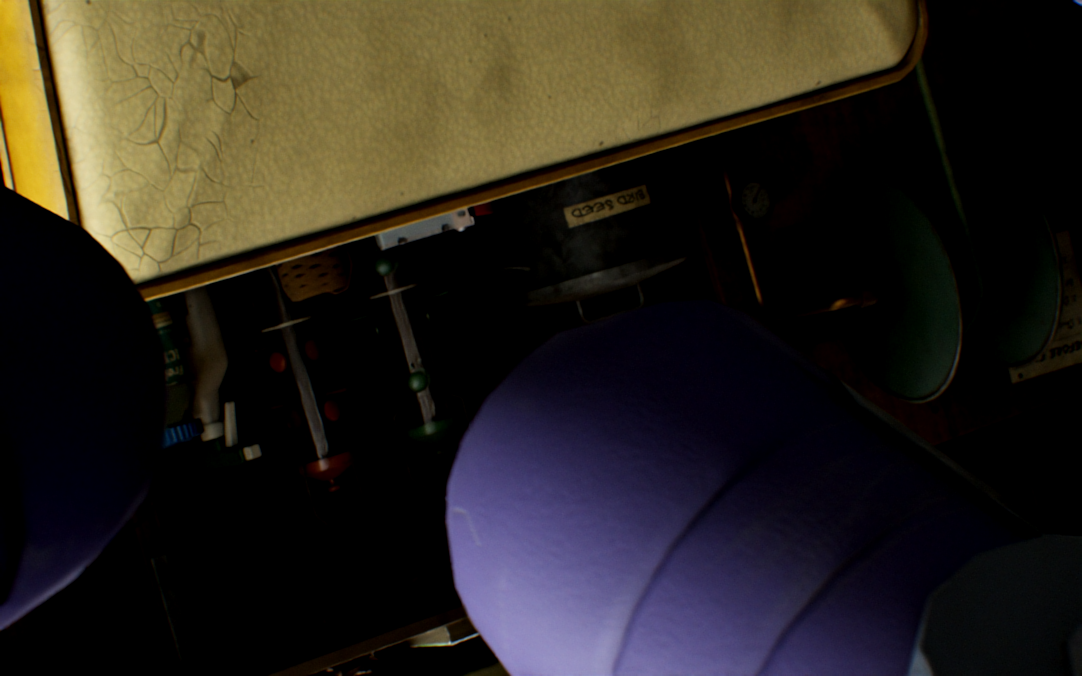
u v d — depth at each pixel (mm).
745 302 4425
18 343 129
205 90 912
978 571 123
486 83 988
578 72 1016
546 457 131
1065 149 4699
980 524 127
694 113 1062
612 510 129
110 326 133
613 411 131
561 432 132
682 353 133
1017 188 4248
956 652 118
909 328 4260
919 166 4578
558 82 1011
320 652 3924
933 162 4408
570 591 130
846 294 4245
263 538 4187
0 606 131
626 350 134
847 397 135
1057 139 4694
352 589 4187
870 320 4342
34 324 130
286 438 4215
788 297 4457
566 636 130
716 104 1068
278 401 4214
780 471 128
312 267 3741
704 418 130
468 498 135
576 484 130
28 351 129
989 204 4308
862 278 4288
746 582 125
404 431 4291
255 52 923
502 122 996
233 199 925
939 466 131
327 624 3915
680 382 132
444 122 979
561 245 4023
